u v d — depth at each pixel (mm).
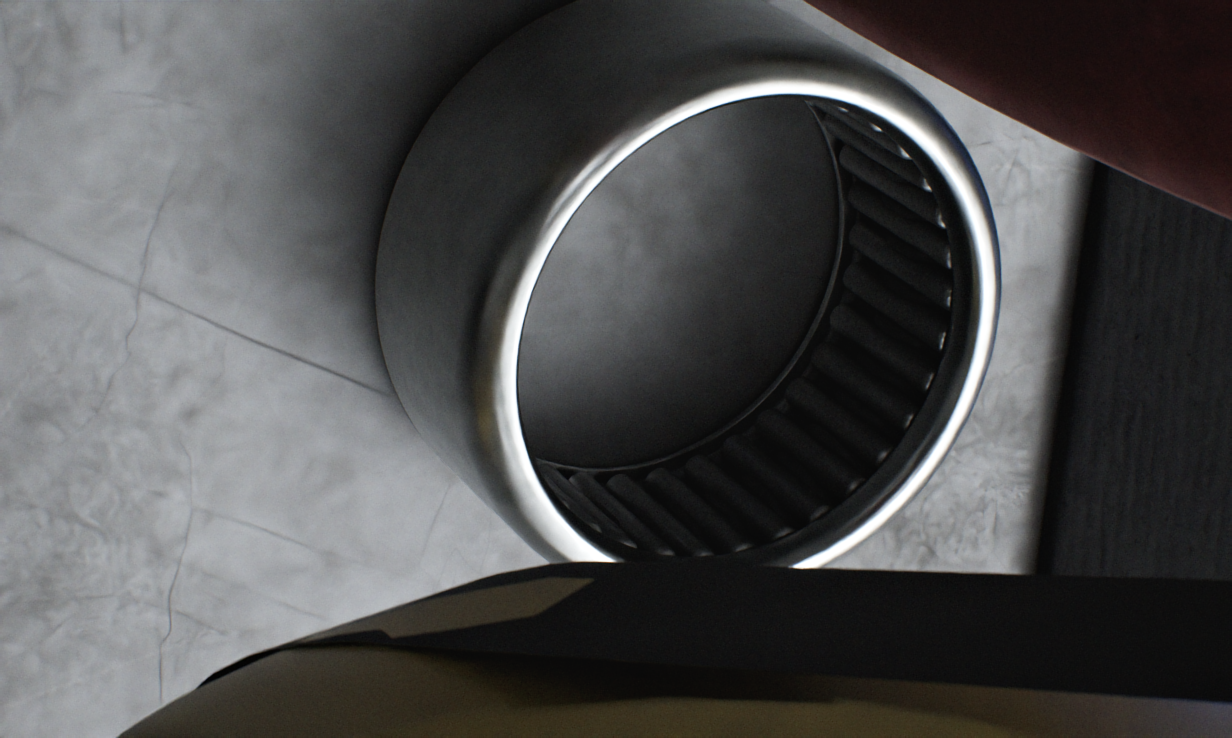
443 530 291
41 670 279
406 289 270
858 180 293
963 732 99
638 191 288
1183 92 161
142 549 279
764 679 133
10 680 278
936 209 276
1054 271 310
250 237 273
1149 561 322
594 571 149
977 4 170
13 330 267
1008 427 314
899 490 280
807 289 299
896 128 267
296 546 286
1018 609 124
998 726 100
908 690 133
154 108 266
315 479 284
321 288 278
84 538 277
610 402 294
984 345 278
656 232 290
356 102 273
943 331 281
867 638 124
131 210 268
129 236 269
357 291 279
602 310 290
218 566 283
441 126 271
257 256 274
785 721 98
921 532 314
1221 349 315
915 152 270
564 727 98
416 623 145
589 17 271
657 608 138
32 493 273
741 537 280
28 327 268
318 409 282
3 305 266
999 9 169
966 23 171
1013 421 314
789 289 298
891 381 287
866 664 119
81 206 266
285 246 275
